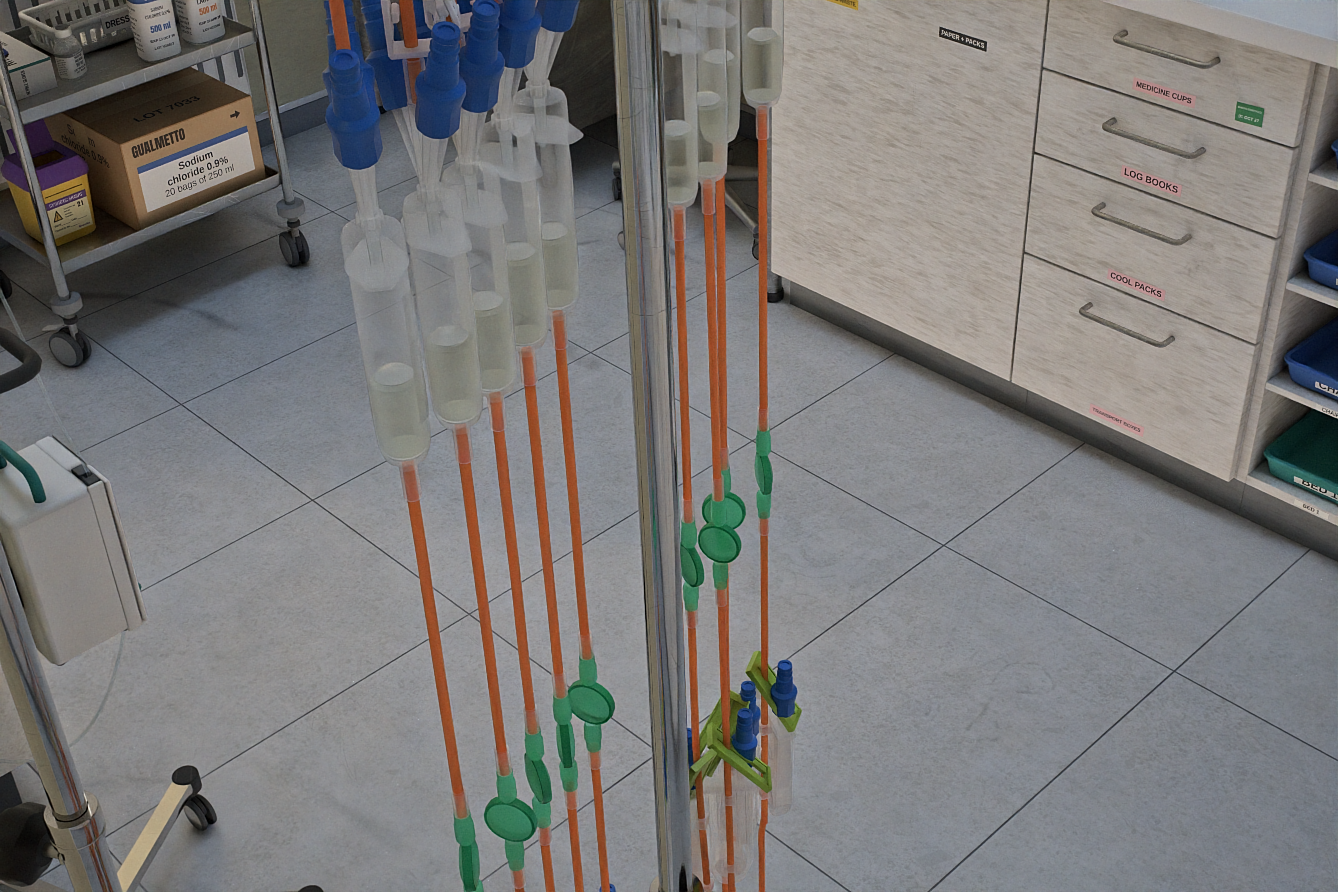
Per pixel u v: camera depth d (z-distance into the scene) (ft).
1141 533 9.595
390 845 7.921
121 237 11.443
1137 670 8.699
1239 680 8.615
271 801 8.170
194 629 9.204
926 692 8.621
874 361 11.130
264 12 13.609
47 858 3.256
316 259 12.498
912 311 10.626
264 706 8.701
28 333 11.781
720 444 2.819
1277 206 8.433
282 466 10.401
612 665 8.862
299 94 14.156
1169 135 8.711
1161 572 9.316
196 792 7.927
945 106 9.715
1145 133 8.812
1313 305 9.049
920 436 10.430
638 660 8.886
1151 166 8.872
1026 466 10.144
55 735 3.016
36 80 10.781
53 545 6.017
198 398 11.045
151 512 10.067
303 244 12.292
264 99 13.936
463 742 8.446
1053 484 9.992
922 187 10.114
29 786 8.303
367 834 7.980
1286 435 9.402
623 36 2.119
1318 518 9.304
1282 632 8.893
